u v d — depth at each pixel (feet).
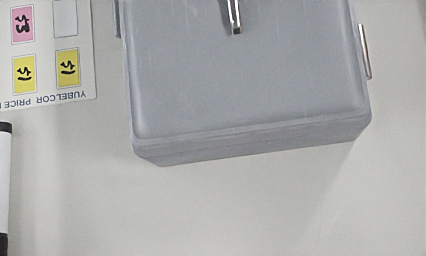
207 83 1.912
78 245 2.115
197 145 1.939
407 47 2.167
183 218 2.104
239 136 1.916
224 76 1.912
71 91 2.237
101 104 2.219
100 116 2.210
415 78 2.140
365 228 2.045
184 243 2.086
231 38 1.937
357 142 2.109
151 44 1.956
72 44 2.277
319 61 1.896
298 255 2.044
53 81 2.252
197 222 2.097
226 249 2.069
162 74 1.931
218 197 2.109
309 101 1.871
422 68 2.146
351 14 1.938
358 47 1.914
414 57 2.157
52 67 2.264
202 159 2.096
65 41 2.282
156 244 2.093
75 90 2.237
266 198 2.095
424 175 2.066
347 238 2.043
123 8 2.006
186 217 2.104
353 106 1.864
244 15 1.950
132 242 2.101
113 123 2.200
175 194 2.125
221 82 1.909
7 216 2.129
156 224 2.108
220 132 1.893
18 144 2.213
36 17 2.314
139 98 1.922
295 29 1.925
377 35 2.186
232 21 1.925
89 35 2.279
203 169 2.135
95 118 2.210
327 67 1.890
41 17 2.312
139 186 2.142
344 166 2.095
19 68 2.271
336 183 2.085
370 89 2.146
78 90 2.236
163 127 1.897
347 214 2.060
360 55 1.908
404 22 2.188
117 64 2.247
